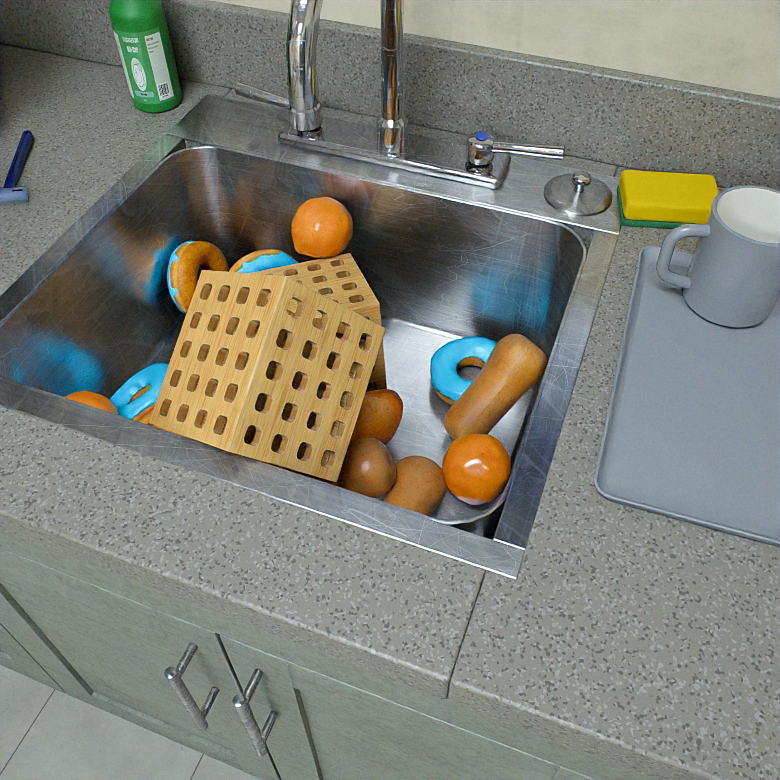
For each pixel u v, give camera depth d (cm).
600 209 79.2
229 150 87.4
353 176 83.9
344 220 83.4
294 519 56.4
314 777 103.9
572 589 52.8
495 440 73.9
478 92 84.5
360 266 92.2
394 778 91.7
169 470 59.3
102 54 99.5
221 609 54.5
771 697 47.9
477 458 72.1
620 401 63.1
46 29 99.8
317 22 57.4
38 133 90.1
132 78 89.4
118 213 80.9
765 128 76.1
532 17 78.5
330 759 96.4
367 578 53.4
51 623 97.9
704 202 76.1
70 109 93.5
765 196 66.0
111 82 97.6
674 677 48.8
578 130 83.5
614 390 62.6
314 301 61.4
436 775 84.0
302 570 53.8
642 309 70.1
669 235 65.1
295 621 51.4
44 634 103.9
